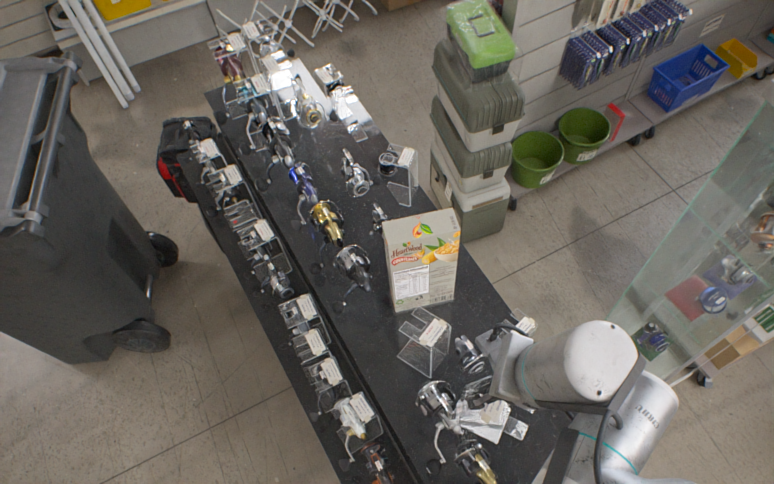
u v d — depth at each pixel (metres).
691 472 2.248
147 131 3.054
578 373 0.545
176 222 2.787
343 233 1.385
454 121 2.253
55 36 2.943
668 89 3.015
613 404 0.548
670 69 2.939
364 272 1.309
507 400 0.707
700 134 3.054
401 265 1.217
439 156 2.552
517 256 2.706
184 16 3.201
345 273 1.314
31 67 1.707
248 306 2.578
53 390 2.392
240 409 2.357
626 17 2.346
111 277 2.035
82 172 1.903
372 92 3.196
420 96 3.183
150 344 2.356
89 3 2.797
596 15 2.095
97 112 3.115
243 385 2.405
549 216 2.812
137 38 3.165
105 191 2.054
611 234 2.763
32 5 3.047
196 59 3.307
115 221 2.120
